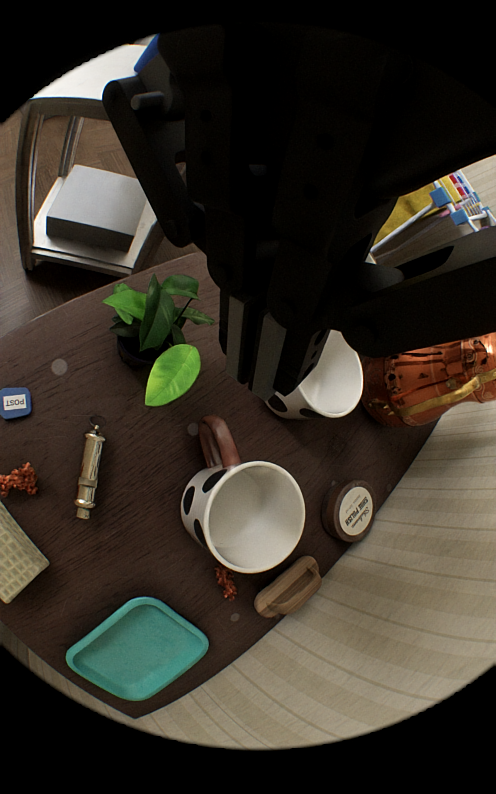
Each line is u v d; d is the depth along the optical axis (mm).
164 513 271
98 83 336
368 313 59
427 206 672
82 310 261
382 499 422
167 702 213
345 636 248
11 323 843
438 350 330
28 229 670
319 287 63
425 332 53
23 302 872
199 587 272
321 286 62
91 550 229
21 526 201
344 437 400
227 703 207
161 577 256
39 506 214
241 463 250
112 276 1056
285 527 274
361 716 139
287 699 193
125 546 246
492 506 292
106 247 909
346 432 403
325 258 53
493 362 271
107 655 202
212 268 80
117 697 188
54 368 241
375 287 62
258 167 62
